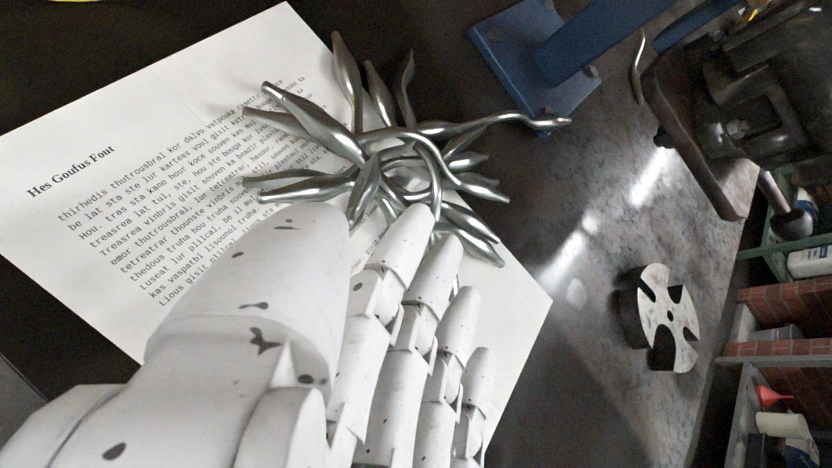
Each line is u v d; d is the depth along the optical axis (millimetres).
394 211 256
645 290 386
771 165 313
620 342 364
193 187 209
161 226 196
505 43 376
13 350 158
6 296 161
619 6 325
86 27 202
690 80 336
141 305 184
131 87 206
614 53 517
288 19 267
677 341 381
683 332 406
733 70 289
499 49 368
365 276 106
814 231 3158
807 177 284
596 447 313
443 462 107
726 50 273
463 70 349
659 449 353
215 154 219
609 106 472
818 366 1835
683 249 475
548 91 393
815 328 2338
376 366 92
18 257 166
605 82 483
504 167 344
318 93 264
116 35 209
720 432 2047
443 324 136
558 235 358
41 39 191
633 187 451
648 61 569
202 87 225
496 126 352
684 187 522
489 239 299
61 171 181
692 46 345
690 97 326
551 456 287
